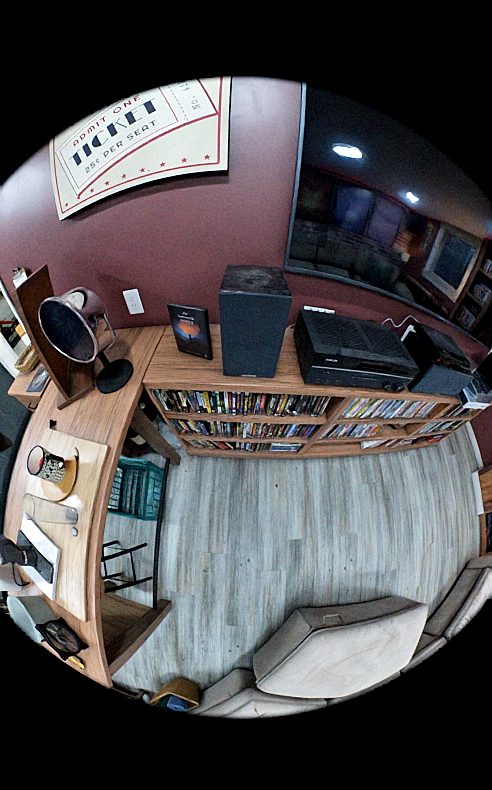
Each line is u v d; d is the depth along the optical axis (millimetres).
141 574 745
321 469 1195
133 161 181
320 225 354
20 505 273
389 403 695
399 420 784
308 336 527
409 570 656
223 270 556
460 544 597
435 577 514
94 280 525
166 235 437
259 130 149
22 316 233
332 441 994
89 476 374
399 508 975
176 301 655
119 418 494
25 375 589
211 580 780
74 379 546
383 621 295
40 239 284
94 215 311
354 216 306
